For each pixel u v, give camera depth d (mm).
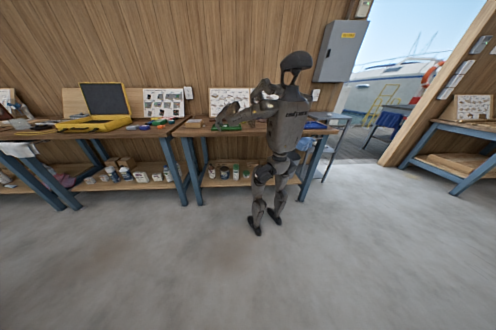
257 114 600
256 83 1354
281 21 1117
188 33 1130
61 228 1168
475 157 1661
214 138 1655
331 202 1421
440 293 799
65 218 1256
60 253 994
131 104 1300
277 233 1125
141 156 1743
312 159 1165
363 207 1363
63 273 888
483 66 1367
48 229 1160
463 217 1258
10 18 1036
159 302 768
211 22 1100
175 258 964
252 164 1594
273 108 579
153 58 1208
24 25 1060
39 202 1429
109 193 1546
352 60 1186
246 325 694
